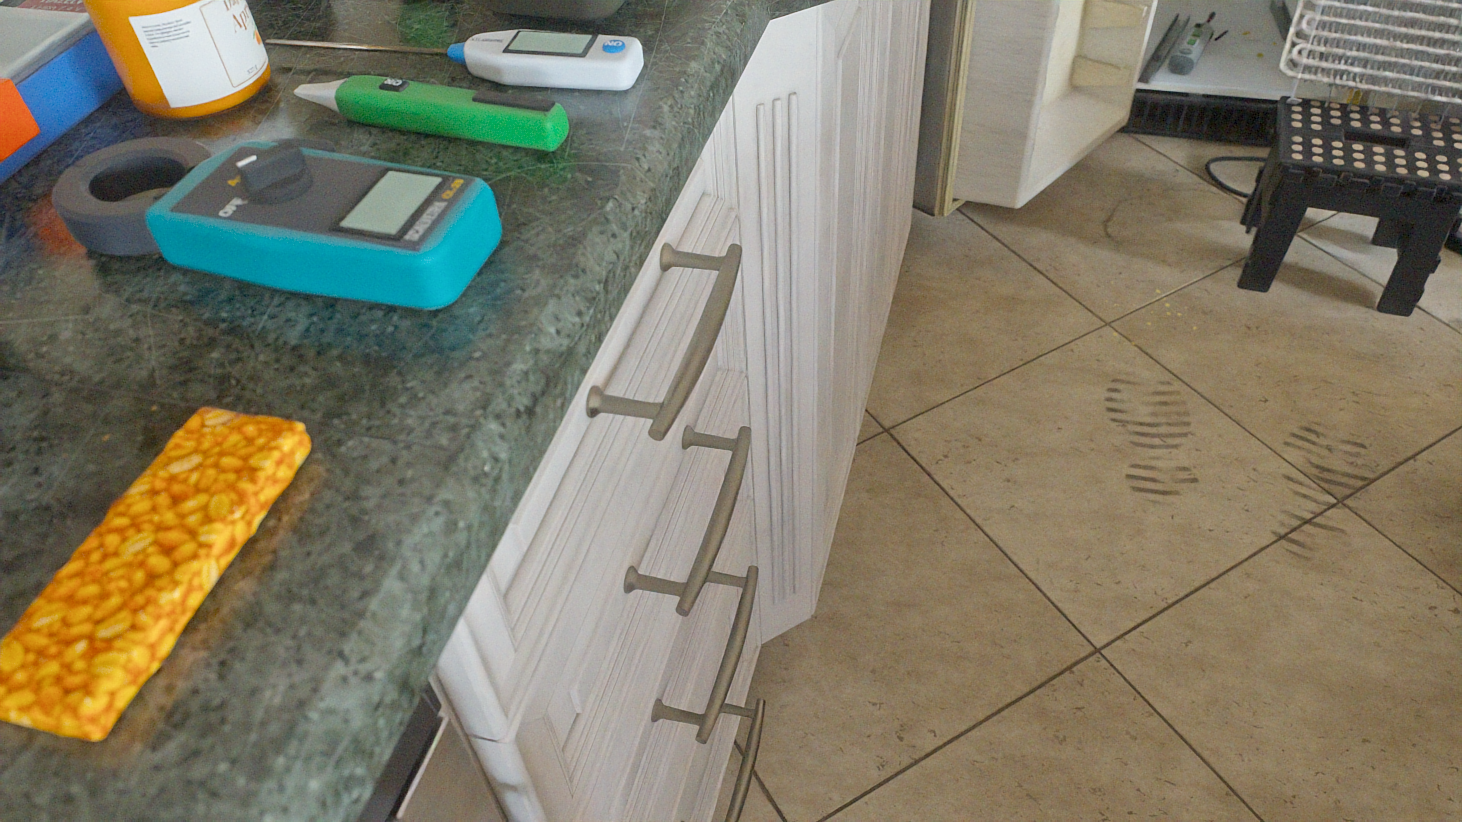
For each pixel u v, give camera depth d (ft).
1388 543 4.696
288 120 1.790
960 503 4.957
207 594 1.106
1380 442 5.112
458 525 1.194
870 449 5.219
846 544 4.818
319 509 1.181
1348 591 4.531
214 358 1.369
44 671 0.991
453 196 1.428
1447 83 5.384
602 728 2.229
